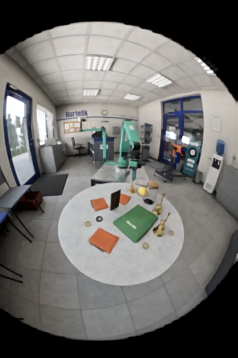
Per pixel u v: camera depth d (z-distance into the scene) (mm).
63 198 1455
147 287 322
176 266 389
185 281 206
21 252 560
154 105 2769
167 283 284
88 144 4637
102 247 301
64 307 197
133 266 221
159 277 367
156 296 217
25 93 1036
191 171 1955
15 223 884
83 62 879
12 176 1158
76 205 544
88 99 3251
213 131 843
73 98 2963
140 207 484
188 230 676
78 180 2049
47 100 2314
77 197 618
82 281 436
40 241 739
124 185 744
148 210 470
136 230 353
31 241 704
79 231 379
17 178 1359
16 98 878
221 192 747
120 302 253
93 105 3728
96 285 408
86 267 232
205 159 1369
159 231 309
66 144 4462
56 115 3661
